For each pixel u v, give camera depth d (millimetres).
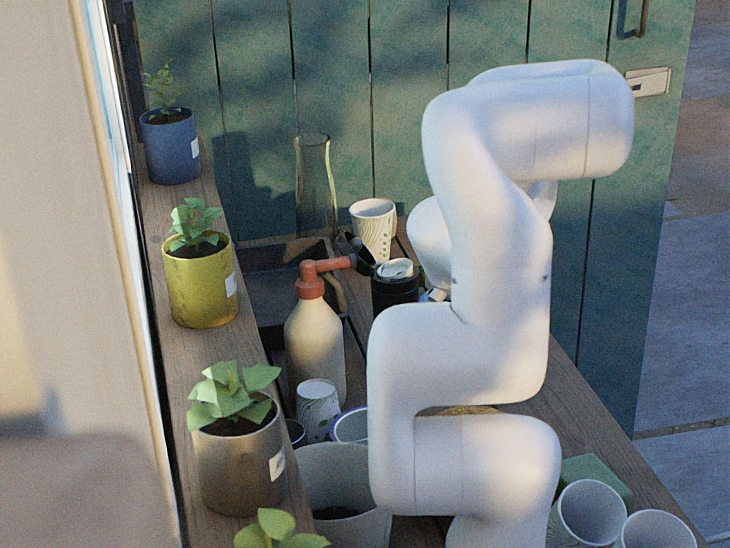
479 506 1027
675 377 3068
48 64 452
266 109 2255
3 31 304
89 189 596
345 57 2188
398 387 992
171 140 1829
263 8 2143
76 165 520
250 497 1121
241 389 1097
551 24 2138
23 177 291
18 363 241
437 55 2179
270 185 2349
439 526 1442
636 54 2164
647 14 2076
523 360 975
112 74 1715
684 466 2754
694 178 4067
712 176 4062
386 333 990
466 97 968
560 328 2520
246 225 2405
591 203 2349
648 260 2413
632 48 2158
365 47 2175
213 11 2150
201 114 2267
